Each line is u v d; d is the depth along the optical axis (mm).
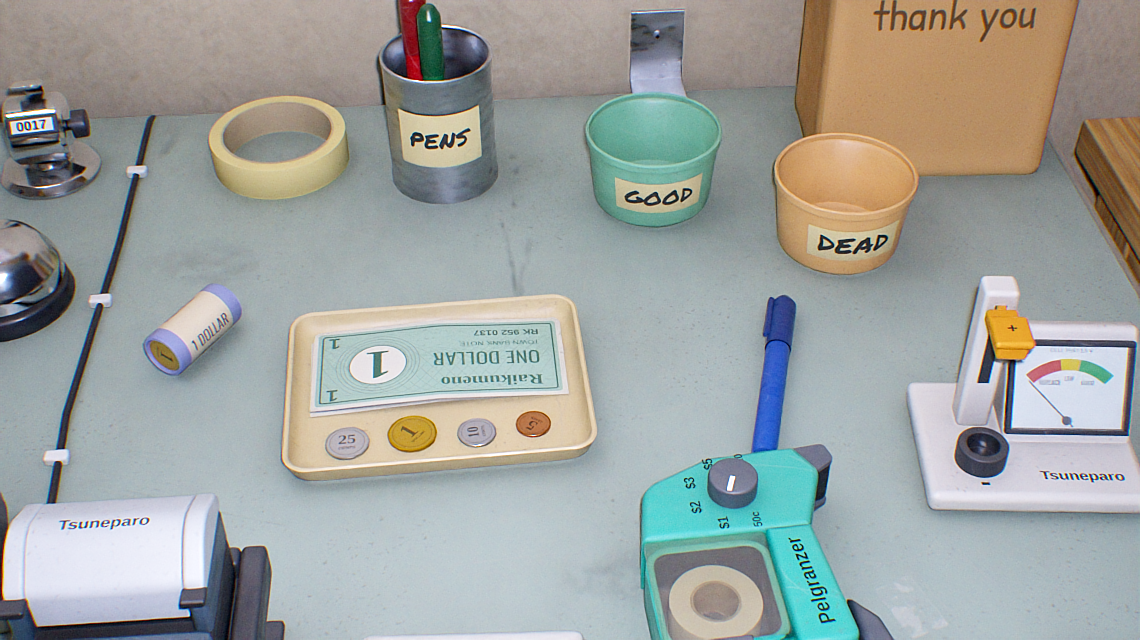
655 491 726
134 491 783
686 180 931
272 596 728
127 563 593
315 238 952
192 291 911
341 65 1071
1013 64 944
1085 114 1151
